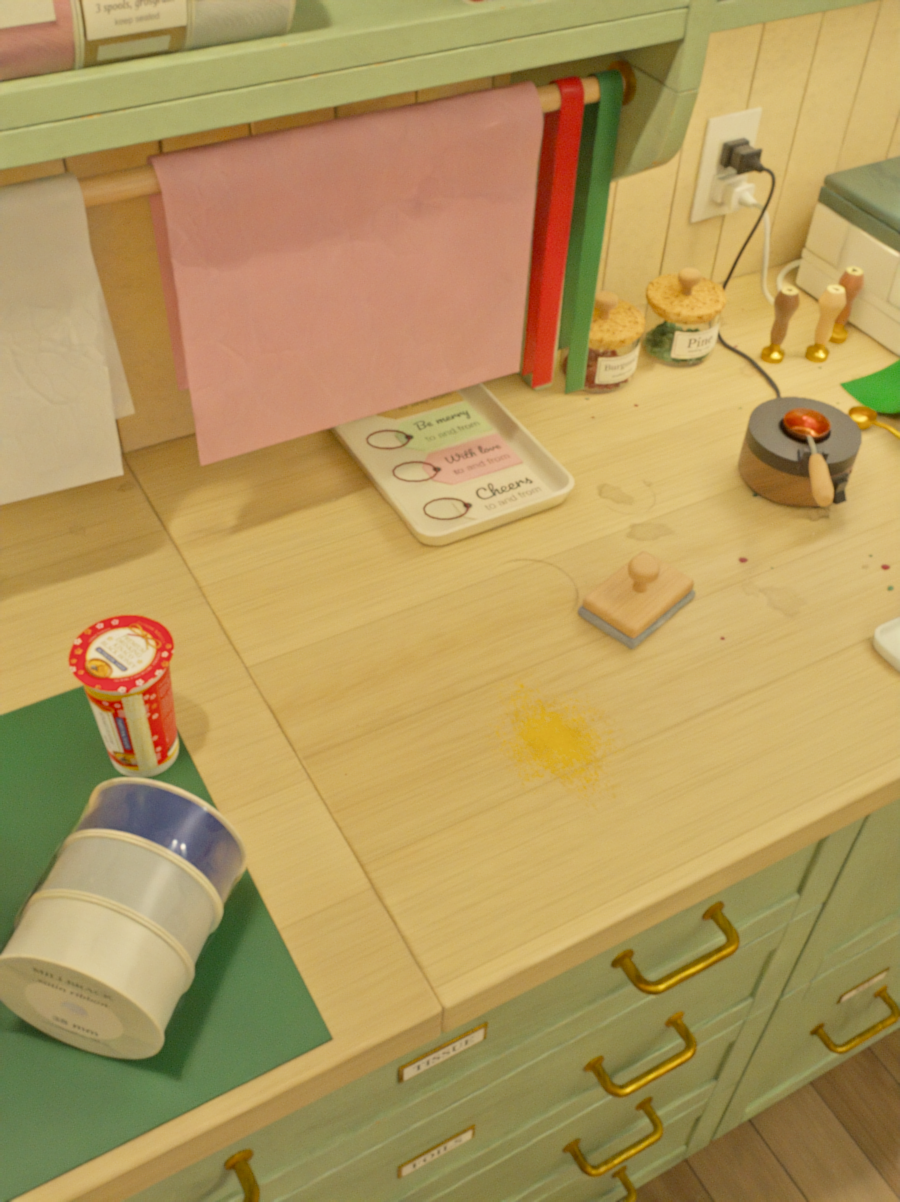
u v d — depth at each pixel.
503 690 0.950
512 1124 1.075
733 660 0.979
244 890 0.812
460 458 1.146
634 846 0.850
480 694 0.946
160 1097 0.711
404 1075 0.872
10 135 0.684
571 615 1.011
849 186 1.286
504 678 0.959
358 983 0.770
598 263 1.040
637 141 0.957
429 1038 0.779
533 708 0.937
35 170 0.935
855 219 1.288
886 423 1.218
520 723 0.926
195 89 0.719
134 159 0.968
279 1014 0.750
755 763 0.905
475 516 1.087
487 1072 0.942
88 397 0.873
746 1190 1.556
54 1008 0.697
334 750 0.903
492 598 1.023
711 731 0.926
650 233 1.300
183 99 0.720
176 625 0.990
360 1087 0.852
